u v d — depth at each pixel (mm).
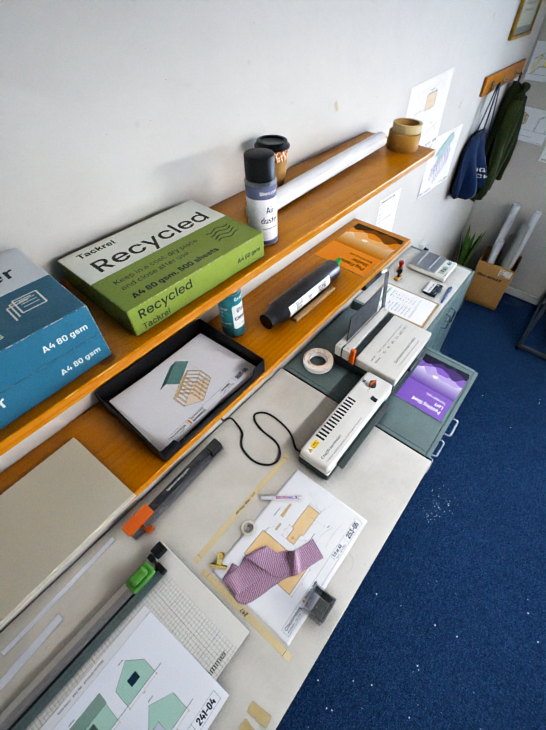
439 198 2310
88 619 995
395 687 1590
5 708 867
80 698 872
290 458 1331
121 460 777
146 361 923
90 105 571
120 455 785
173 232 685
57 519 680
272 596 1044
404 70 1260
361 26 981
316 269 1146
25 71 490
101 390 849
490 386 2719
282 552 1120
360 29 984
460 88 1732
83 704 865
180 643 950
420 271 2092
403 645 1690
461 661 1655
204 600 1017
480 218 3222
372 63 1098
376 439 1391
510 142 2568
